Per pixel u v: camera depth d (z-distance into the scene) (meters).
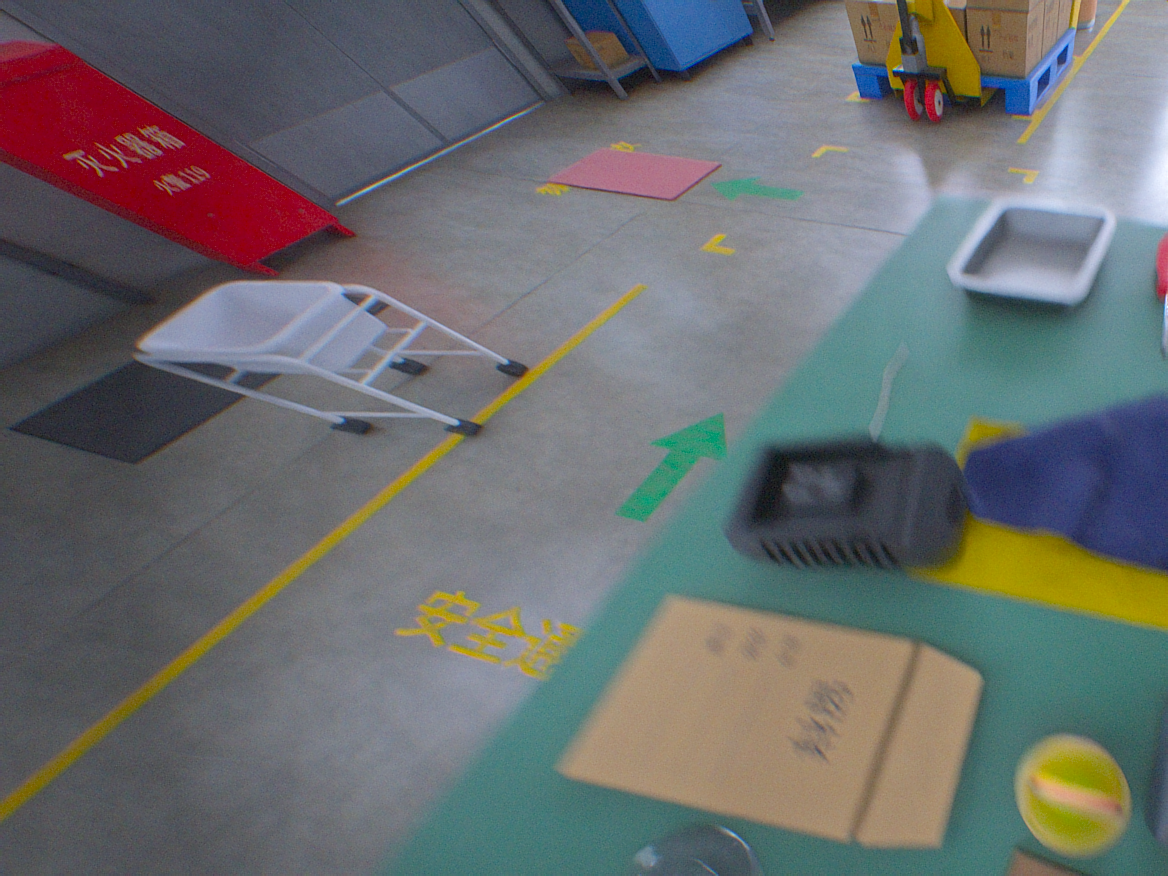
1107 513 0.273
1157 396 0.303
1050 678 0.230
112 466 1.225
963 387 0.330
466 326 1.500
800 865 0.193
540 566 1.072
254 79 1.625
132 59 1.430
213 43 1.537
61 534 1.123
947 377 0.335
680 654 0.231
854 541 0.203
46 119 1.223
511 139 2.169
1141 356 0.345
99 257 1.485
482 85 2.142
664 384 1.363
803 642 0.234
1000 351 0.348
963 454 0.300
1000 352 0.348
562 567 1.070
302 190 1.786
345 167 1.866
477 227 1.793
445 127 2.080
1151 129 2.177
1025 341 0.354
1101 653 0.236
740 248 1.710
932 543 0.213
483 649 0.977
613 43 2.283
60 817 0.831
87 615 1.020
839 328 0.363
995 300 0.366
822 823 0.195
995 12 1.931
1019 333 0.358
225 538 1.114
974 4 1.926
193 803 0.841
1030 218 0.412
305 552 1.094
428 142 2.048
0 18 1.259
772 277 1.620
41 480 1.204
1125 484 0.281
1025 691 0.227
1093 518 0.265
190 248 1.544
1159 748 0.205
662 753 0.209
